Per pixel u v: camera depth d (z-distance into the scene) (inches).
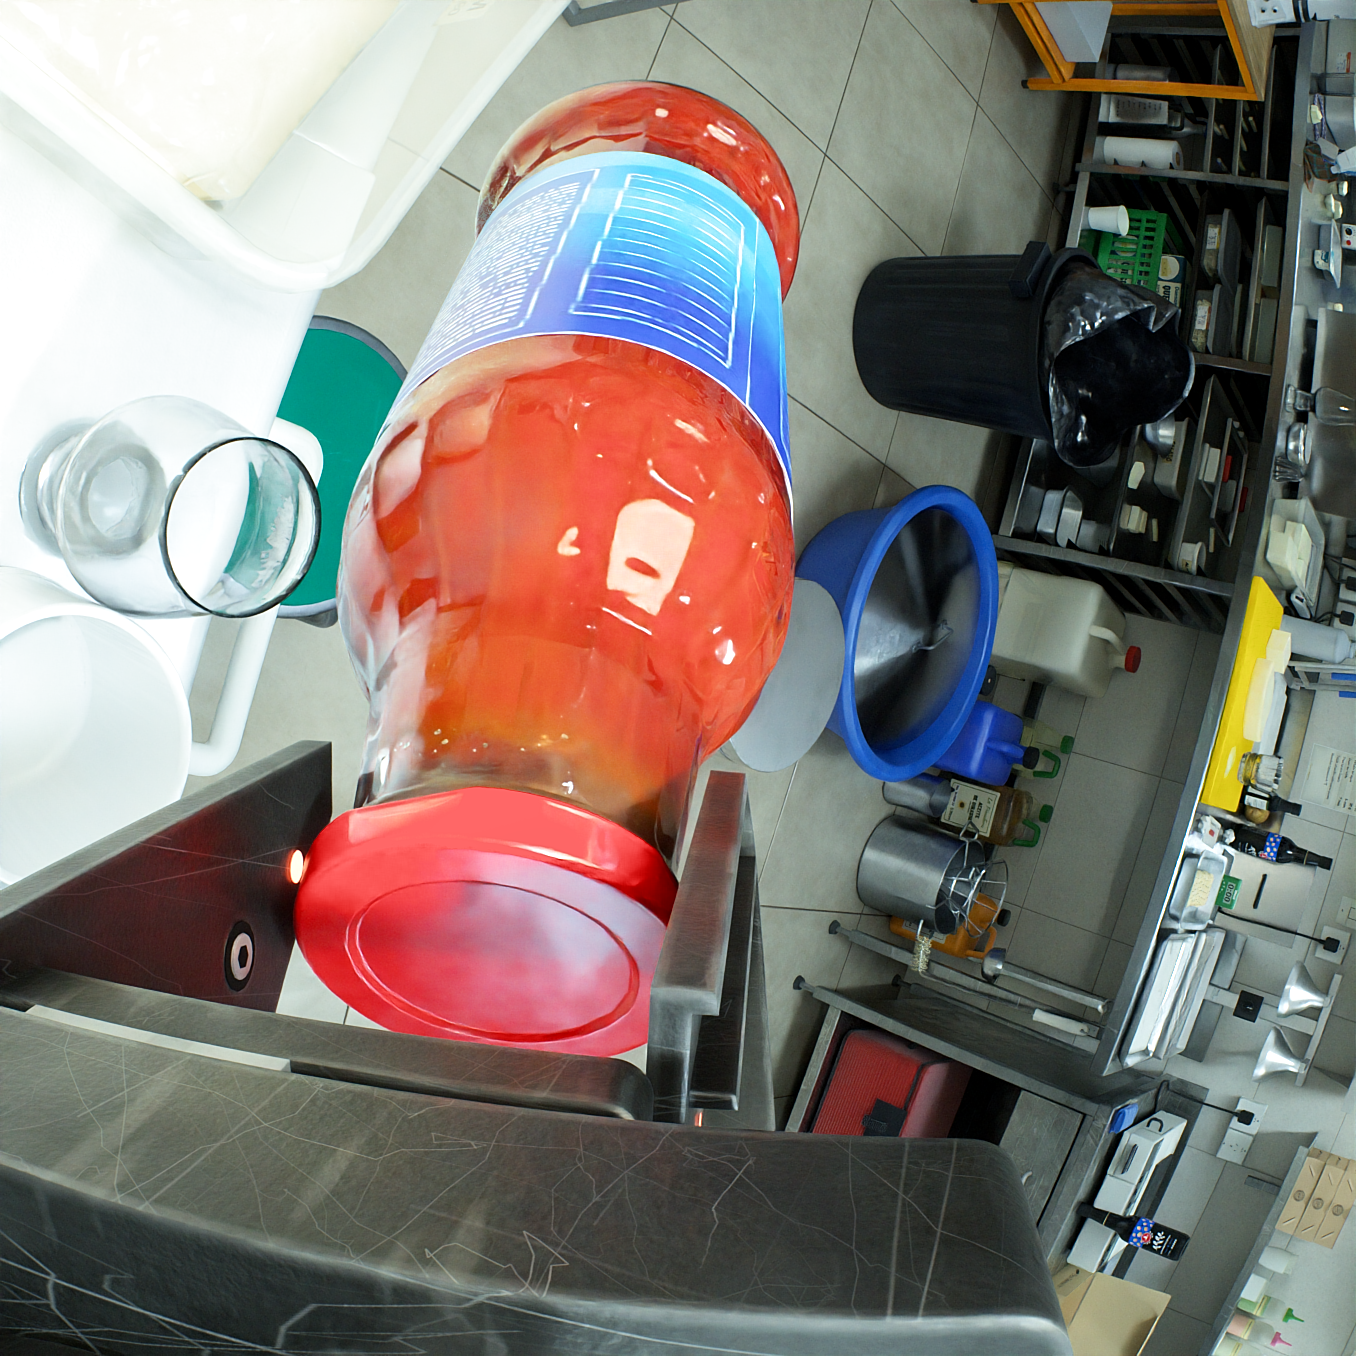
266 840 5.34
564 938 5.36
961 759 110.40
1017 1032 116.43
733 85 78.20
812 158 86.55
